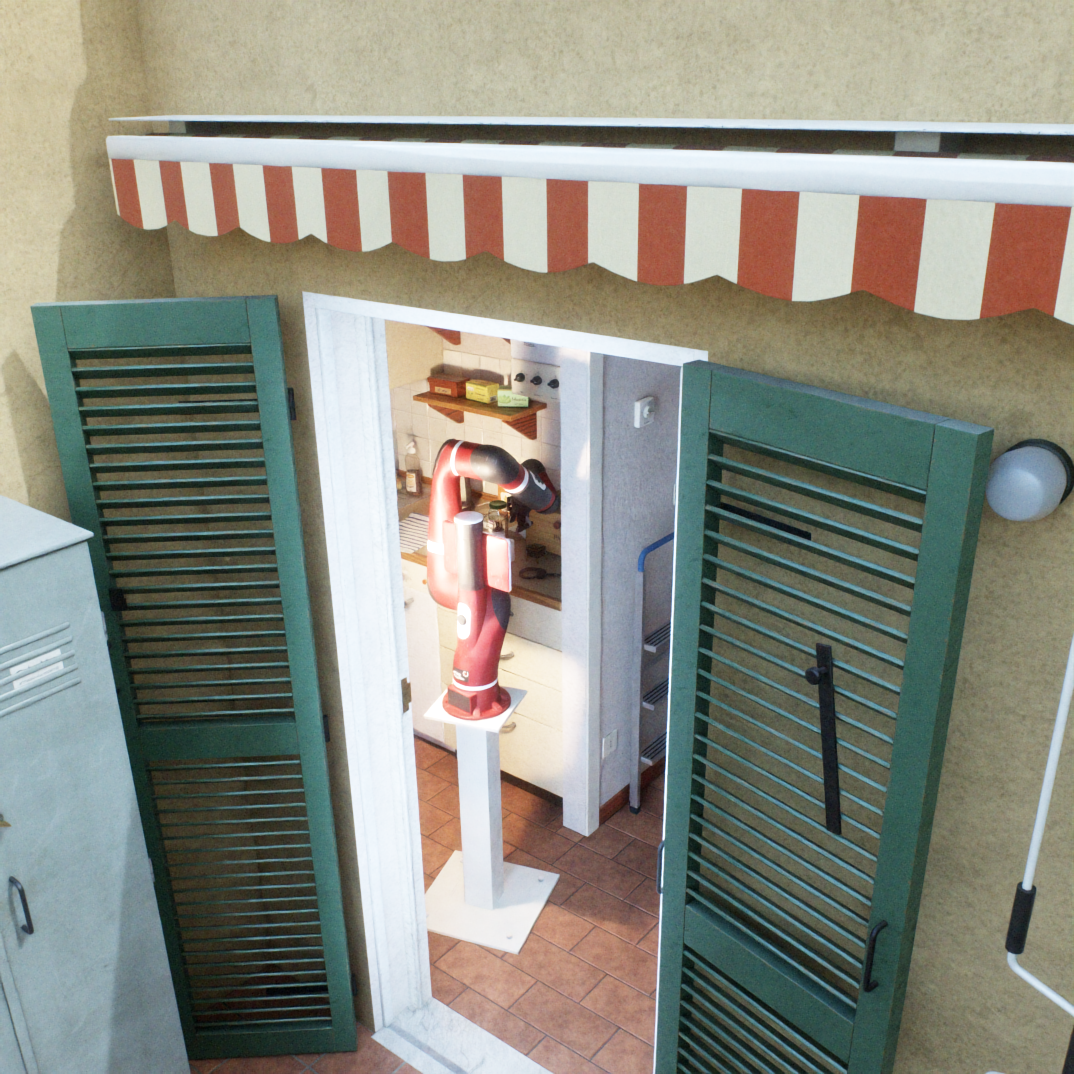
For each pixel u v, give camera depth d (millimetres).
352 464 2583
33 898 2214
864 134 1511
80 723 2202
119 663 2597
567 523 3571
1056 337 1441
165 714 2661
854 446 1501
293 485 2445
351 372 2511
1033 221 1218
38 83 2266
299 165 1925
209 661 2981
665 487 3853
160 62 2394
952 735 1724
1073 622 1548
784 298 1439
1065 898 1691
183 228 2533
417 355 4388
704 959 2121
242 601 2550
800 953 2068
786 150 1462
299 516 2489
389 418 2590
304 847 3100
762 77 1574
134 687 2628
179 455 2751
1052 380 1461
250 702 3028
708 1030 2180
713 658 1861
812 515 1592
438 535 3338
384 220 1835
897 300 1347
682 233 1497
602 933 3551
